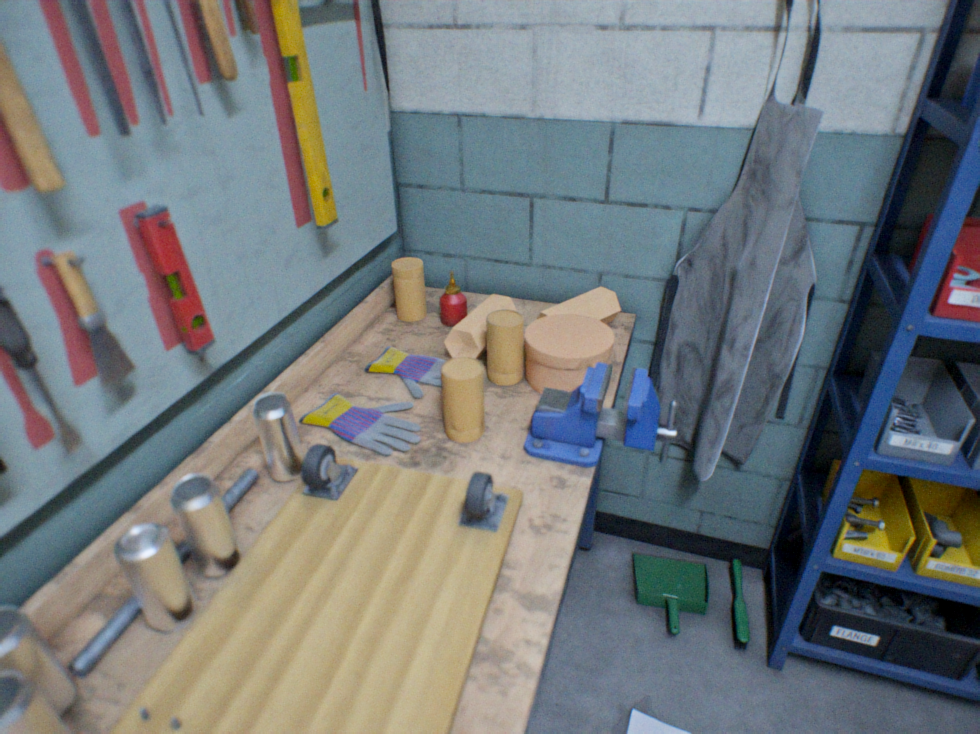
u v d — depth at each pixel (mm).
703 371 1725
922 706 1665
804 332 1600
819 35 1244
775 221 1364
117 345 854
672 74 1395
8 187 728
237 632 860
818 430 1718
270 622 873
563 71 1463
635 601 1957
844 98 1317
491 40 1478
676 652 1808
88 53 747
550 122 1532
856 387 1561
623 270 1671
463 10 1463
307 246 1325
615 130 1494
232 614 885
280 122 1177
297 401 1371
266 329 1234
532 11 1418
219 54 939
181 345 1025
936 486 1601
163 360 993
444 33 1503
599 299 1589
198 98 904
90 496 943
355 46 1383
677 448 1915
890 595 1746
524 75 1495
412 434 1249
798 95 1299
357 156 1463
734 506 1960
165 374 1002
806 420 1729
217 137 1031
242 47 1054
